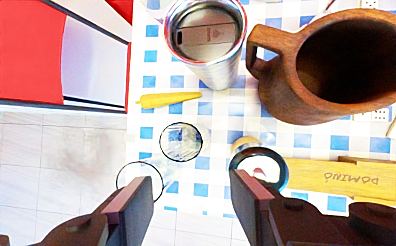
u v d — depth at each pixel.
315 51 0.251
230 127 0.350
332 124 0.320
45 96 0.485
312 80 0.316
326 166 0.280
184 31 0.201
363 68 0.211
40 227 1.308
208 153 0.357
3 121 1.370
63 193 1.278
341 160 0.308
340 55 0.235
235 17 0.190
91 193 1.241
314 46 0.231
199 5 0.196
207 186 0.357
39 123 1.316
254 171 0.166
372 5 0.304
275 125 0.336
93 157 1.240
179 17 0.198
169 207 0.370
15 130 1.351
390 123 0.305
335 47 0.223
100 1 0.752
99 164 1.232
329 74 0.283
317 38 0.202
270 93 0.239
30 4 0.453
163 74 0.374
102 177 1.228
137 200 0.065
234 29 0.194
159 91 0.376
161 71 0.375
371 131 0.310
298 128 0.330
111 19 0.819
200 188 0.360
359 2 0.314
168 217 1.146
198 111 0.361
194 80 0.363
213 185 0.355
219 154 0.354
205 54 0.197
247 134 0.345
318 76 0.304
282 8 0.335
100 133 1.232
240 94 0.348
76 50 0.655
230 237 1.080
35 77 0.472
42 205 1.307
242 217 0.072
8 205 1.357
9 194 1.356
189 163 0.364
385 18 0.155
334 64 0.261
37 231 1.312
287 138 0.333
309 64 0.294
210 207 0.356
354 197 0.270
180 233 1.133
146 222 0.075
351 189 0.274
